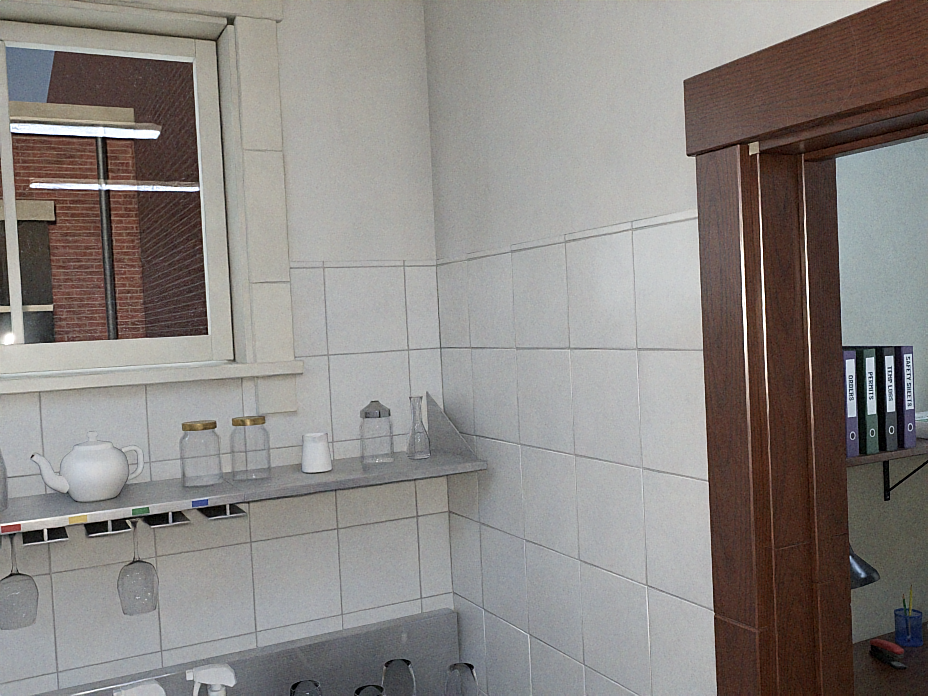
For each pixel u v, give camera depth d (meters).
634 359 1.523
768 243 1.257
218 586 1.958
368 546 2.117
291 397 2.005
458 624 2.201
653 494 1.498
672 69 1.396
